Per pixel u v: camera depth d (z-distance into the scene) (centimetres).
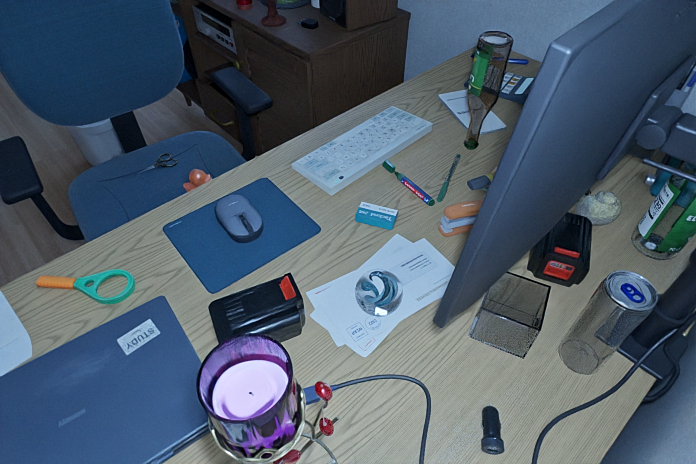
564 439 55.5
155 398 57.4
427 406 57.8
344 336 65.0
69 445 53.7
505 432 56.1
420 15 147.1
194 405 56.8
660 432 57.2
